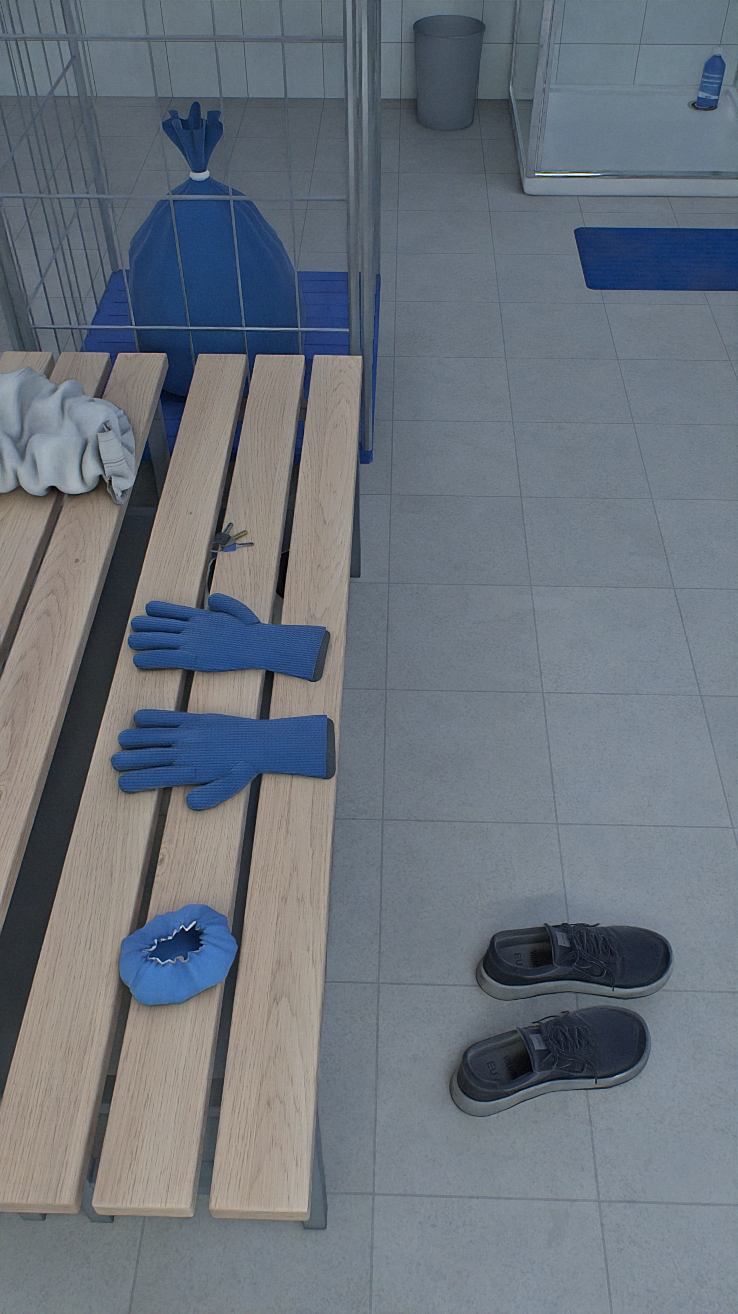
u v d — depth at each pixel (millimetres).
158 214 2175
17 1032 1403
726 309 3025
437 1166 1438
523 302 3056
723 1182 1423
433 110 3890
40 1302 1328
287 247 3296
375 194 2532
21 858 1276
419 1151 1451
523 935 1598
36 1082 1069
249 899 1211
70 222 2434
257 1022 1111
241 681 1442
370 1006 1594
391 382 2769
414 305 3045
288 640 1476
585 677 2052
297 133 3925
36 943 1492
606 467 2514
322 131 3937
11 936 1500
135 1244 1373
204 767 1314
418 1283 1341
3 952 1483
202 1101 1056
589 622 2156
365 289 2000
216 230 2153
